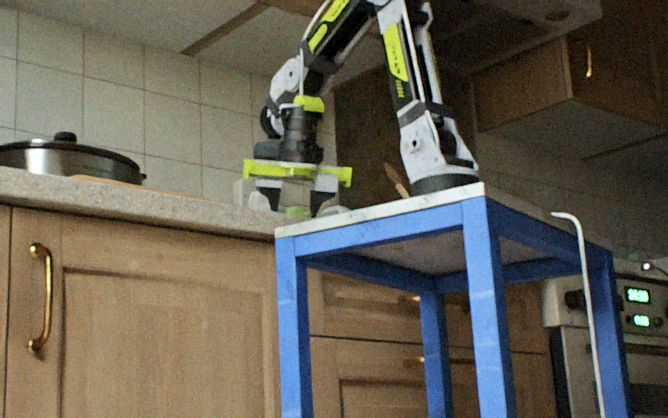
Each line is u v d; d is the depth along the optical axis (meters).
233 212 1.481
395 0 1.483
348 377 1.589
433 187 1.347
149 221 1.418
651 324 2.084
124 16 2.083
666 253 3.322
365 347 1.625
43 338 1.252
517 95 2.763
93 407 1.310
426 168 1.376
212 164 2.258
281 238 1.299
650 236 3.288
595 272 1.411
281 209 1.722
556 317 1.906
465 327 1.782
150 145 2.167
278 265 1.293
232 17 2.101
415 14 1.479
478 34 2.618
